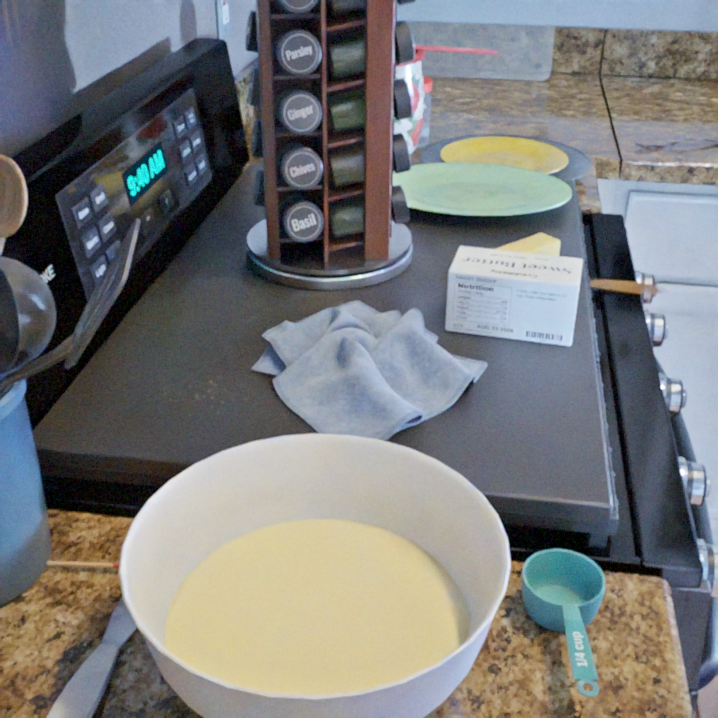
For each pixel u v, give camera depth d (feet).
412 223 3.946
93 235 2.998
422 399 2.735
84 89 3.563
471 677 2.064
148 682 2.049
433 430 2.611
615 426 2.971
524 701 2.008
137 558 1.954
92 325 1.890
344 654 1.943
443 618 2.031
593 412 2.693
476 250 3.156
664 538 2.460
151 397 2.755
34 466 2.241
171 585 2.088
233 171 4.393
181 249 3.704
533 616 2.190
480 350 3.005
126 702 2.002
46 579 2.325
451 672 1.729
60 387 2.778
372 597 2.086
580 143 5.465
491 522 2.005
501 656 2.116
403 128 4.711
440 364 2.777
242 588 2.109
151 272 3.444
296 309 3.252
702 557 2.653
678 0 6.666
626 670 2.082
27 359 2.081
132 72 4.001
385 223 3.361
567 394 2.777
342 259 3.428
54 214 2.790
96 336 3.010
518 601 2.265
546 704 2.001
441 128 5.721
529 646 2.142
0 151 3.005
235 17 5.408
